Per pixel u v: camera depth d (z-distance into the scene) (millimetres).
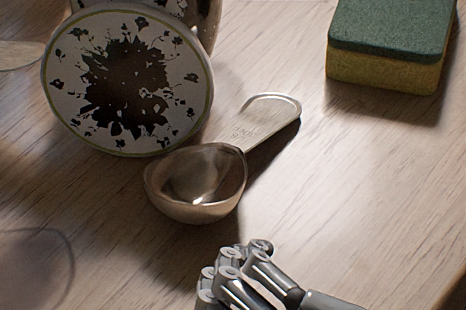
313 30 707
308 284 572
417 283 572
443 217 602
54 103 617
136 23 585
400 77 658
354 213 604
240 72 681
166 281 574
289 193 614
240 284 459
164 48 591
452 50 693
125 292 570
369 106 660
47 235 595
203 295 470
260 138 622
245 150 611
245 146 614
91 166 629
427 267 579
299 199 611
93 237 594
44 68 606
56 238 594
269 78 677
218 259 481
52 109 619
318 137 643
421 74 652
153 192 576
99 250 588
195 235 595
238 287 458
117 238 594
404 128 647
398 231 595
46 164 630
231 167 612
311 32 705
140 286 572
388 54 649
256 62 687
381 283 572
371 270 578
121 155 631
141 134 621
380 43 649
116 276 577
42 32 707
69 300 566
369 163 629
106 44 593
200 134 645
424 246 588
